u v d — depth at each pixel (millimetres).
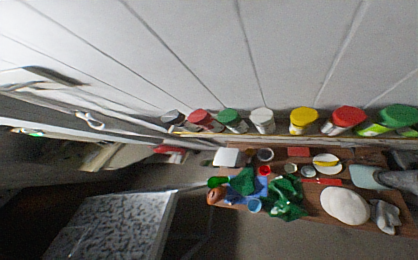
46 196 1868
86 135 622
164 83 252
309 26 130
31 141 1141
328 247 1058
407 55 152
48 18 144
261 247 1128
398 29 126
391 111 227
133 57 190
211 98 297
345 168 689
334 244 1063
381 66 171
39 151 1180
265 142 806
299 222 1190
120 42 166
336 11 116
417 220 1067
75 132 545
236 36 146
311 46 151
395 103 256
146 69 215
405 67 169
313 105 292
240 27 136
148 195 869
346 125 244
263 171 744
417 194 593
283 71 194
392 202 569
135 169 1896
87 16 137
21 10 137
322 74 194
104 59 199
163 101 334
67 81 268
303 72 193
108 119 394
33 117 396
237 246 1160
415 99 238
